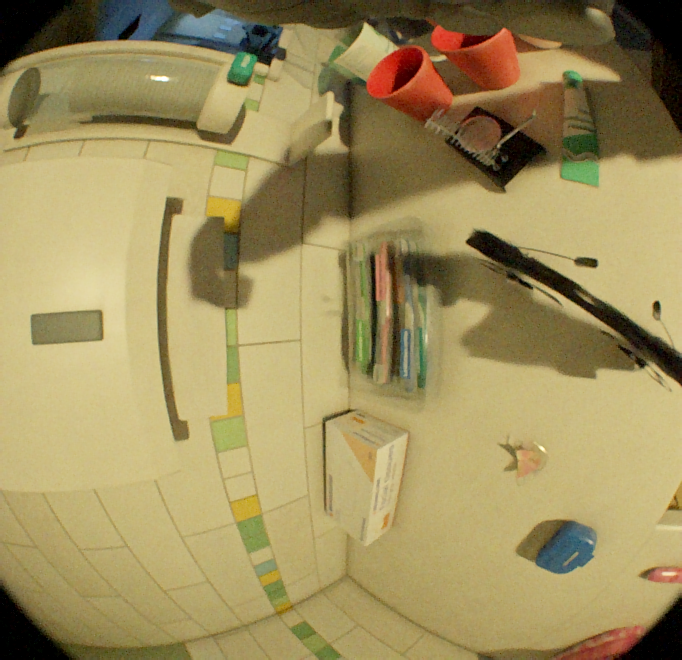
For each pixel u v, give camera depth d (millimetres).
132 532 184
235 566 290
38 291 82
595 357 163
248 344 322
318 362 400
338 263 414
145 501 211
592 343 166
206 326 229
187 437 264
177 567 218
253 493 326
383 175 359
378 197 372
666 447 76
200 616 210
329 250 399
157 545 206
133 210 133
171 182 225
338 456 366
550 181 178
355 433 348
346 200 415
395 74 237
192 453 267
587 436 162
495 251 154
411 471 348
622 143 90
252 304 321
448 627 234
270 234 328
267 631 269
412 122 300
